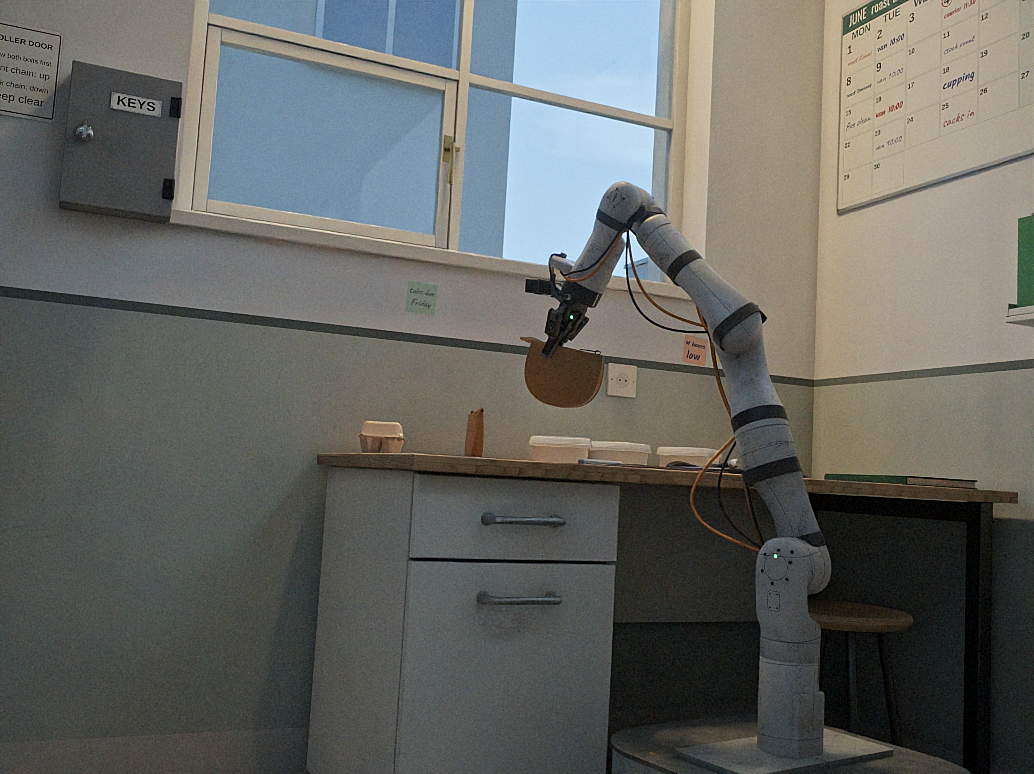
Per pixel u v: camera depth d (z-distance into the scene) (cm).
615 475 177.9
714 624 269.2
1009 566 223.6
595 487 180.4
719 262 277.2
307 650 223.8
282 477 223.9
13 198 204.7
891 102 268.8
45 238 206.7
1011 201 231.8
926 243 254.3
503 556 172.1
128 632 208.7
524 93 269.4
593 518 179.8
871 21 278.7
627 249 178.8
